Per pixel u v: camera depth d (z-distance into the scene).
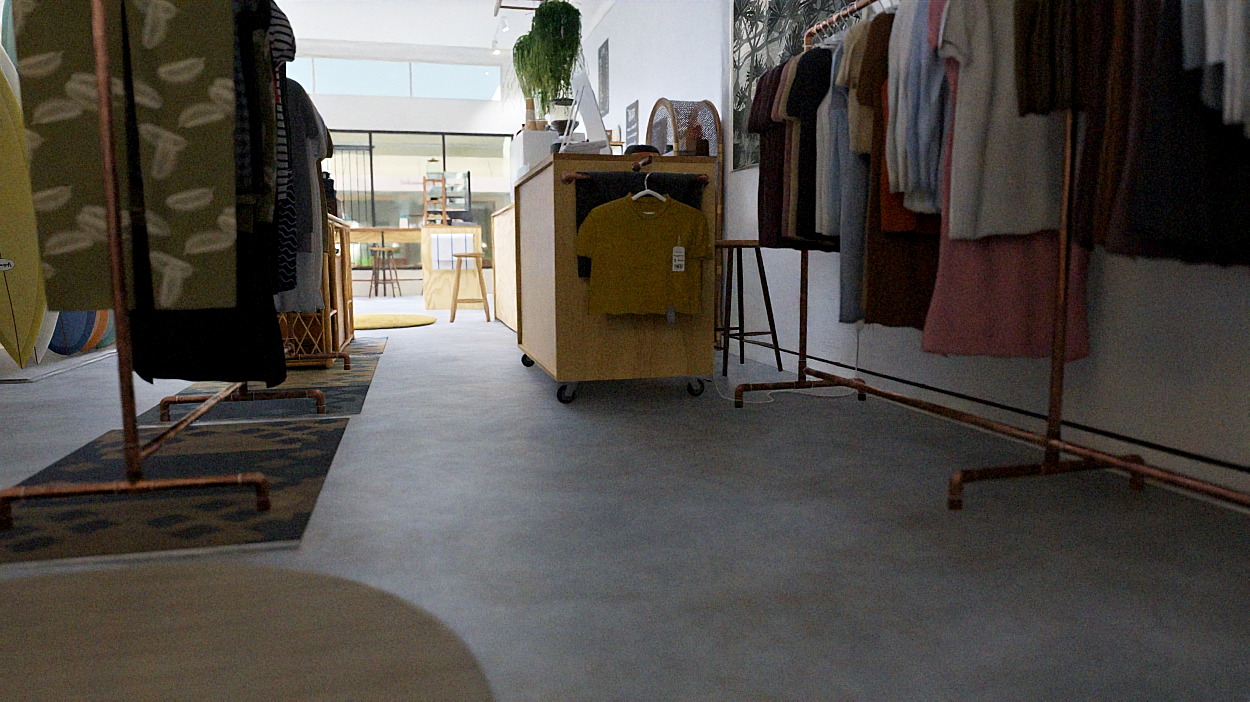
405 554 1.575
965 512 1.809
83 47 1.764
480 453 2.380
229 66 1.852
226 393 2.594
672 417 2.891
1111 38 1.497
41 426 2.777
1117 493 1.938
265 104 2.239
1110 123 1.447
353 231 11.491
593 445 2.473
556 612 1.317
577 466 2.229
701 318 3.198
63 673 1.104
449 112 11.767
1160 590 1.376
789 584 1.423
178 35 1.813
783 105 2.616
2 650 1.167
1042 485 2.013
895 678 1.102
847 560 1.532
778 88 2.664
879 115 2.190
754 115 2.820
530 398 3.289
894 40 2.054
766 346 4.254
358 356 4.694
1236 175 1.440
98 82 1.650
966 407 2.705
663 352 3.174
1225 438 1.833
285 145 2.566
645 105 8.261
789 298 4.002
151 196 1.845
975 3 1.827
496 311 7.338
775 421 2.811
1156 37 1.397
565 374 3.084
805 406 3.084
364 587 1.401
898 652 1.175
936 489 1.988
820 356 3.714
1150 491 1.951
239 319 2.402
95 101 1.782
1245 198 1.470
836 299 3.553
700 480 2.084
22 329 4.072
